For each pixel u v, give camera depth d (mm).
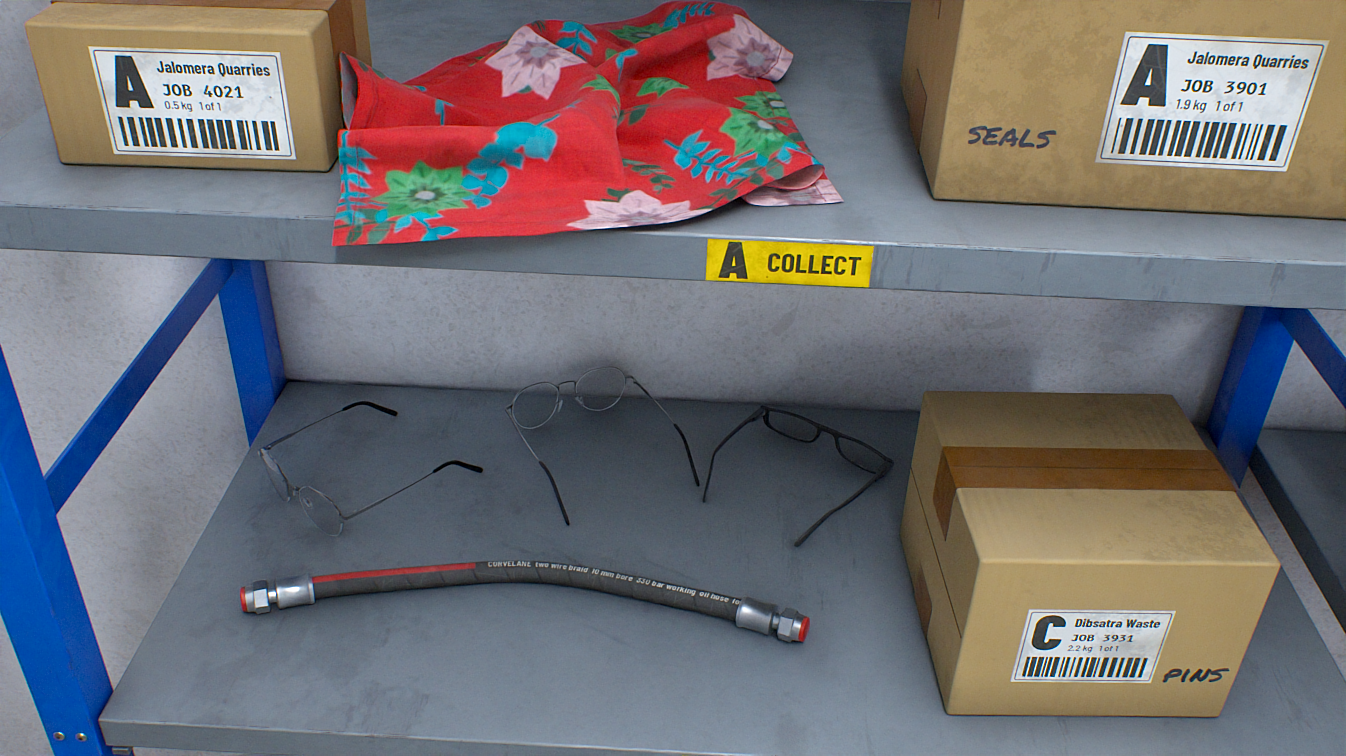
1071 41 609
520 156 650
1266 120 625
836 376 1189
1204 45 606
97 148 664
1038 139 638
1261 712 884
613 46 809
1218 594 810
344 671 894
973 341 1159
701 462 1117
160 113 652
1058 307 1135
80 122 656
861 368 1182
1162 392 1181
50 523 782
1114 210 658
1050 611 817
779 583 985
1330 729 873
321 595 946
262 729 849
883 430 1167
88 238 639
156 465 1292
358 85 707
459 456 1115
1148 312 1133
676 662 910
